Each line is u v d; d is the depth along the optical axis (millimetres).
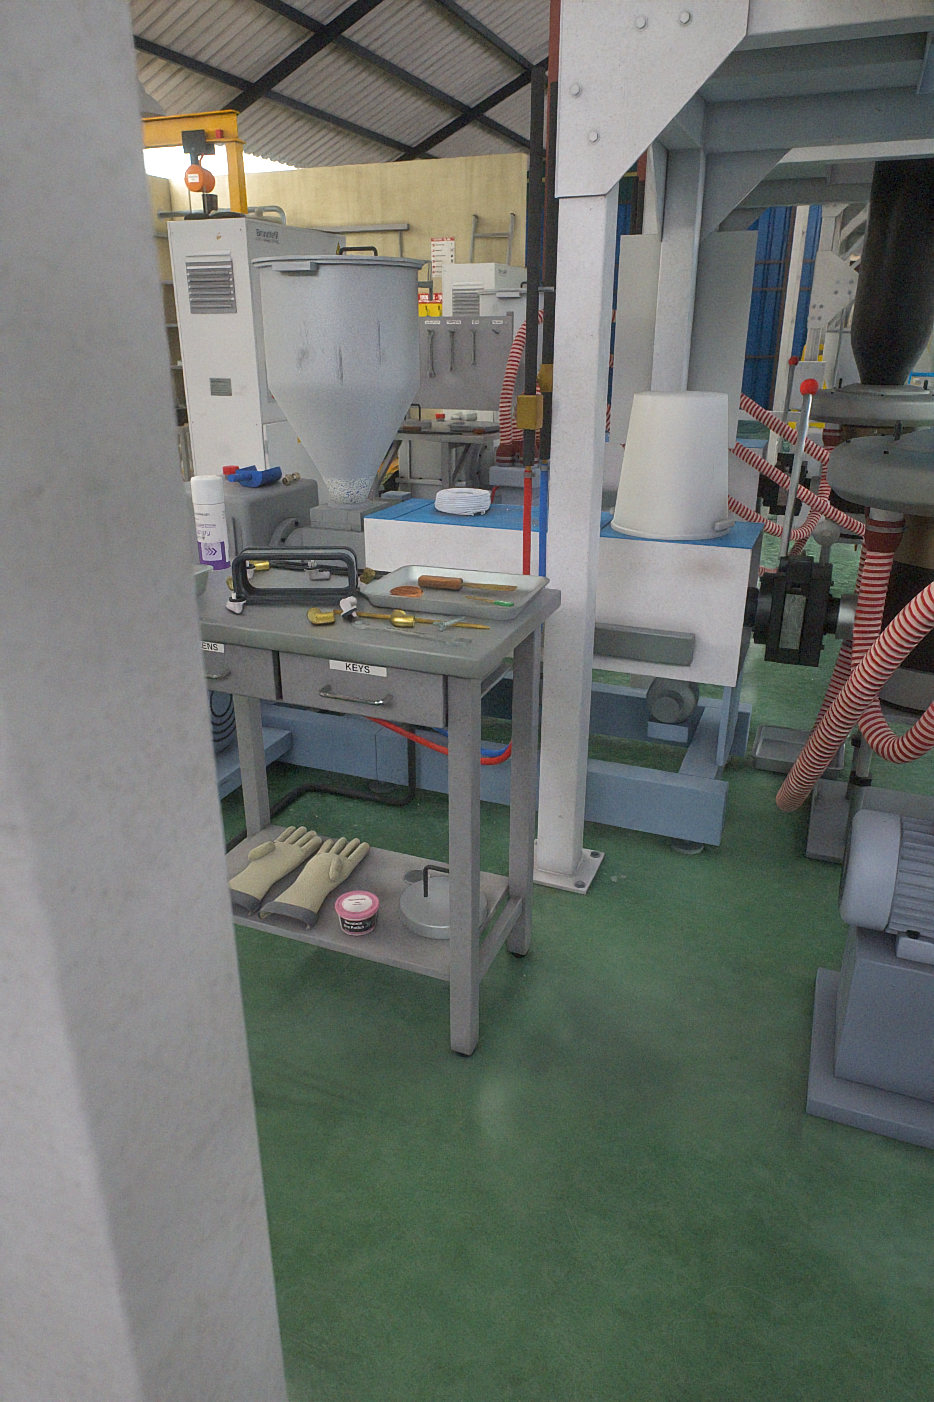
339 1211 1495
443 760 2716
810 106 2511
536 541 2546
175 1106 461
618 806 2547
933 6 1520
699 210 2735
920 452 2135
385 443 2786
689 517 2402
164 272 9915
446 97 11958
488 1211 1495
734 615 2409
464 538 2625
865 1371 1265
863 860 1589
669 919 2235
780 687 3683
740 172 2710
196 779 439
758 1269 1403
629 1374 1262
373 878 2062
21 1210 444
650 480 2403
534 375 1959
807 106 2514
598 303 1876
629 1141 1624
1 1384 525
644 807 2518
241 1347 562
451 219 8814
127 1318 450
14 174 302
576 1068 1784
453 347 4340
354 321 2515
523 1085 1744
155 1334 473
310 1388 1245
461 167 8616
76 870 373
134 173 350
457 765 1571
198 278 3449
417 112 12147
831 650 4108
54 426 332
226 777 2602
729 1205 1505
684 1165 1577
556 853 2381
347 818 2697
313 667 1597
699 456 2363
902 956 1605
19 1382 514
